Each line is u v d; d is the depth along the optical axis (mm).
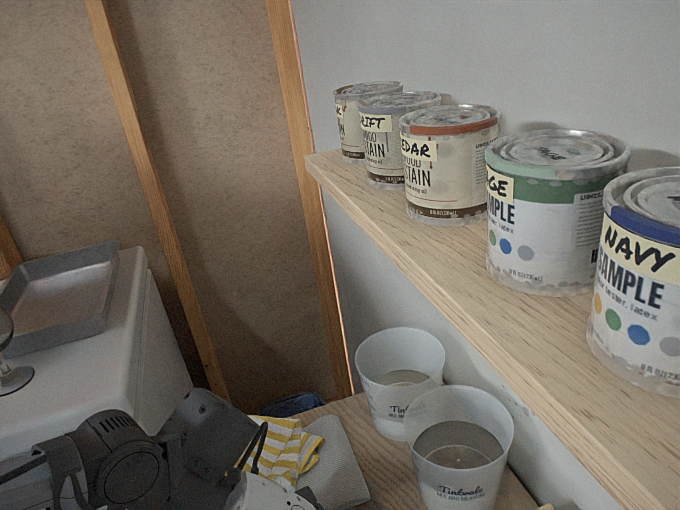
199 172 1303
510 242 263
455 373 745
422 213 363
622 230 182
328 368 1716
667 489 155
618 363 203
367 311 1190
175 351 1229
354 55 809
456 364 732
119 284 998
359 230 1068
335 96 501
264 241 1443
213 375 1476
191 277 1419
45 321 897
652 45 289
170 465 373
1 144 1128
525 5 388
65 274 1070
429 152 335
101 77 1138
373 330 1181
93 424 367
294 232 1460
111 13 1090
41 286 1034
